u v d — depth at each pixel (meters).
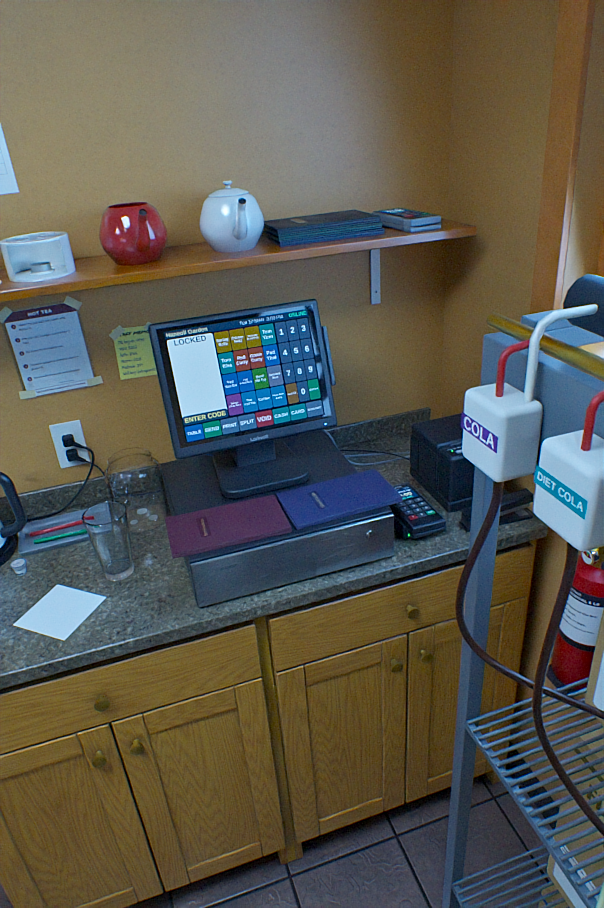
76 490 1.578
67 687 1.181
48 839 1.348
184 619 1.206
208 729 1.353
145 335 1.480
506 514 1.421
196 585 1.195
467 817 1.075
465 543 1.351
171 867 1.512
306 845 1.730
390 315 1.658
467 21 1.348
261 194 1.425
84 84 1.230
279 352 1.354
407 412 1.796
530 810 0.825
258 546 1.215
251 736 1.397
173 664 1.237
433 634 1.442
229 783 1.452
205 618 1.205
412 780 1.669
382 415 1.786
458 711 0.966
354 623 1.344
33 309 1.378
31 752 1.222
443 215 1.583
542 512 0.568
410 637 1.419
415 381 1.771
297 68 1.336
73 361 1.454
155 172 1.338
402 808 1.803
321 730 1.471
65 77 1.216
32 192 1.283
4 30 1.155
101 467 1.590
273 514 1.277
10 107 1.209
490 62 1.307
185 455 1.325
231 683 1.308
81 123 1.257
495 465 0.629
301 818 1.588
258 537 1.223
